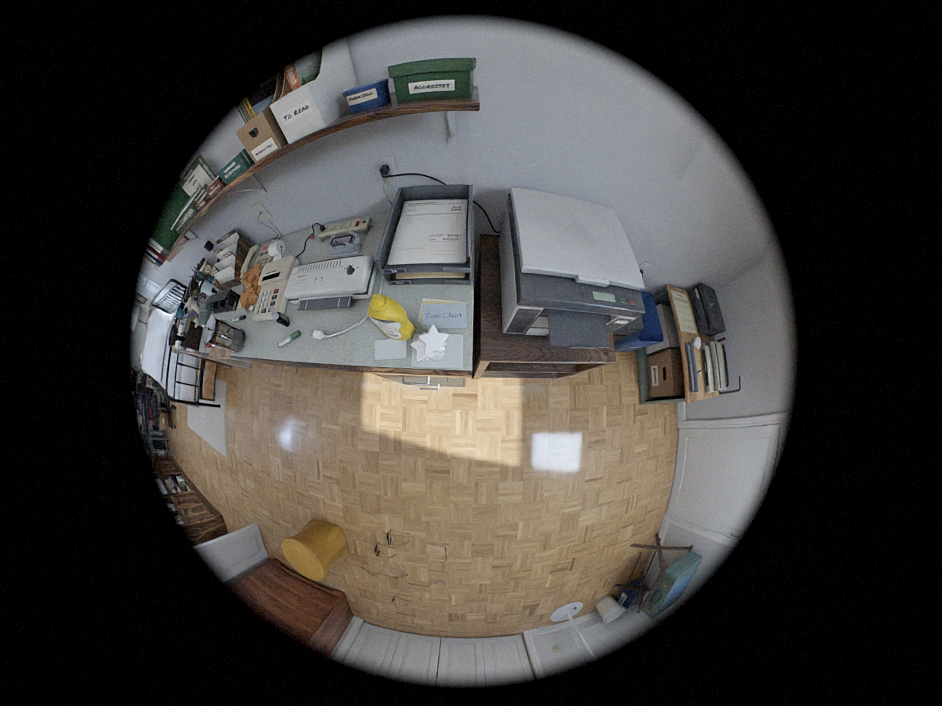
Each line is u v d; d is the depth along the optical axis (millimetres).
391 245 595
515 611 860
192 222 212
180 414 1135
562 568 979
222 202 371
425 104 203
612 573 902
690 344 859
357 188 591
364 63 141
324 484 1146
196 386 926
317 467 1174
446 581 976
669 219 533
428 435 1250
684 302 933
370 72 177
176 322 662
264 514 1013
